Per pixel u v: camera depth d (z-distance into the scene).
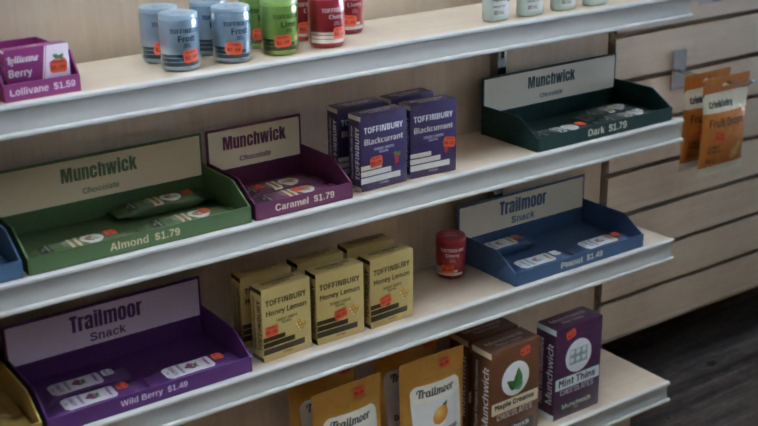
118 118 1.227
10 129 1.172
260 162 1.495
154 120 1.433
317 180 1.479
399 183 1.494
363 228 1.666
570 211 1.866
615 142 1.684
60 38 1.338
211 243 1.343
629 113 1.719
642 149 1.711
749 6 2.003
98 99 1.216
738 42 2.013
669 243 1.809
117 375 1.394
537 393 1.741
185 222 1.321
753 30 2.027
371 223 1.672
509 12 1.527
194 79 1.267
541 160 1.609
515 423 1.730
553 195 1.834
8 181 1.312
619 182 1.938
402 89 1.637
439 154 1.520
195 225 1.329
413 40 1.421
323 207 1.414
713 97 1.857
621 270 1.769
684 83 1.962
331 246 1.551
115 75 1.275
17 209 1.327
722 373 2.164
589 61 1.780
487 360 1.669
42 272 1.239
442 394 1.642
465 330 1.733
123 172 1.390
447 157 1.529
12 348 1.384
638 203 1.980
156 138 1.442
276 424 1.674
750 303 2.450
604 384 1.883
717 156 1.890
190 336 1.520
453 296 1.629
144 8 1.306
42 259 1.234
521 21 1.513
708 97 1.850
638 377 1.903
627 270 1.777
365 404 1.575
